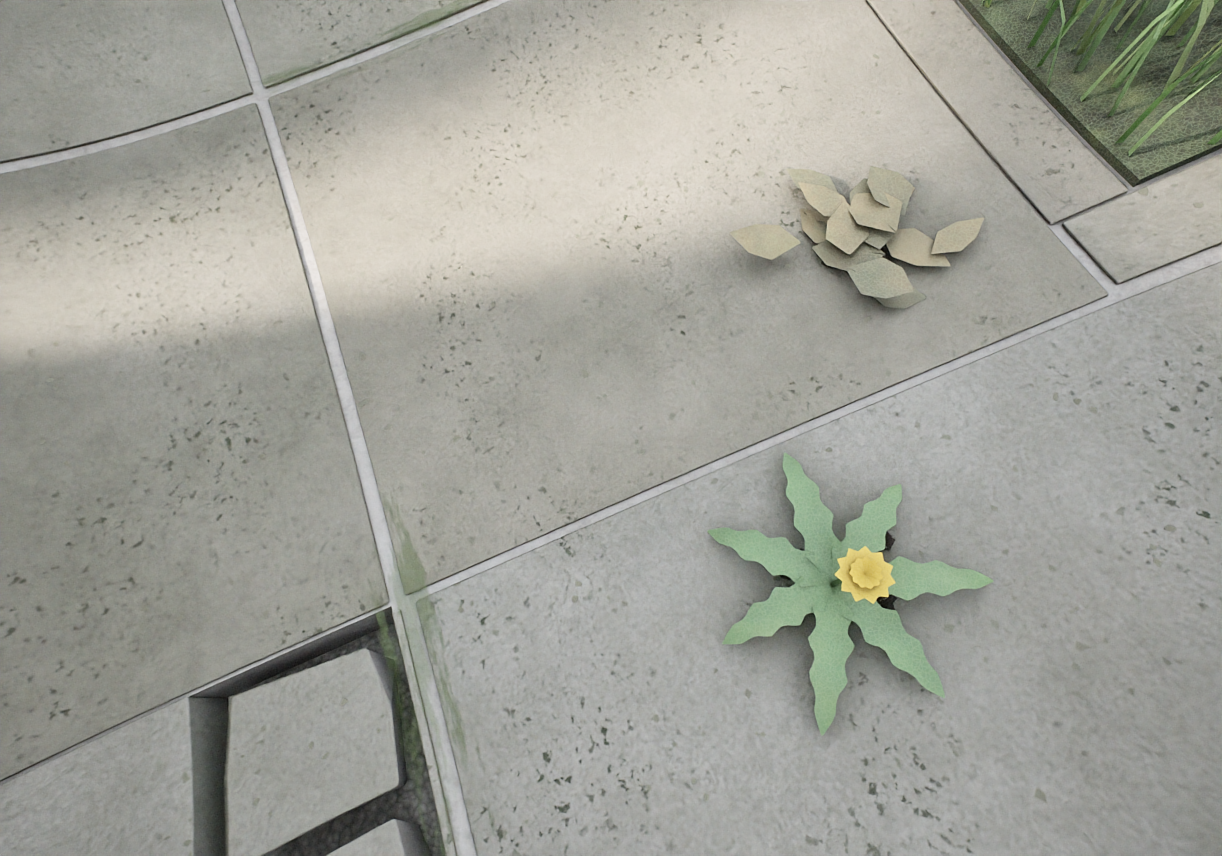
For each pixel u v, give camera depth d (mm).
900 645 371
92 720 435
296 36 638
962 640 381
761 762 373
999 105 504
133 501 486
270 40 640
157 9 668
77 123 627
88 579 469
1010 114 500
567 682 401
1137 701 363
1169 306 434
